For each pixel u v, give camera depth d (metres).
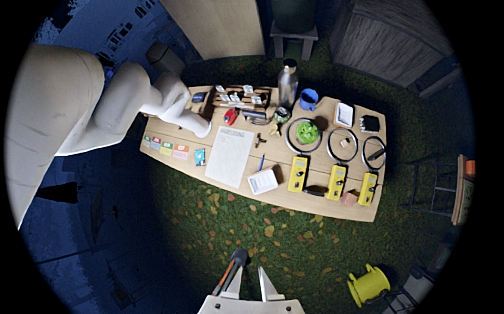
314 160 0.497
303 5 0.609
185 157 0.702
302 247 1.003
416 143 0.657
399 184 0.707
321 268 0.858
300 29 0.908
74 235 2.435
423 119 0.600
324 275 0.816
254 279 1.047
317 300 0.699
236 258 0.997
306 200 0.477
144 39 3.432
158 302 1.328
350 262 0.751
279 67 1.427
